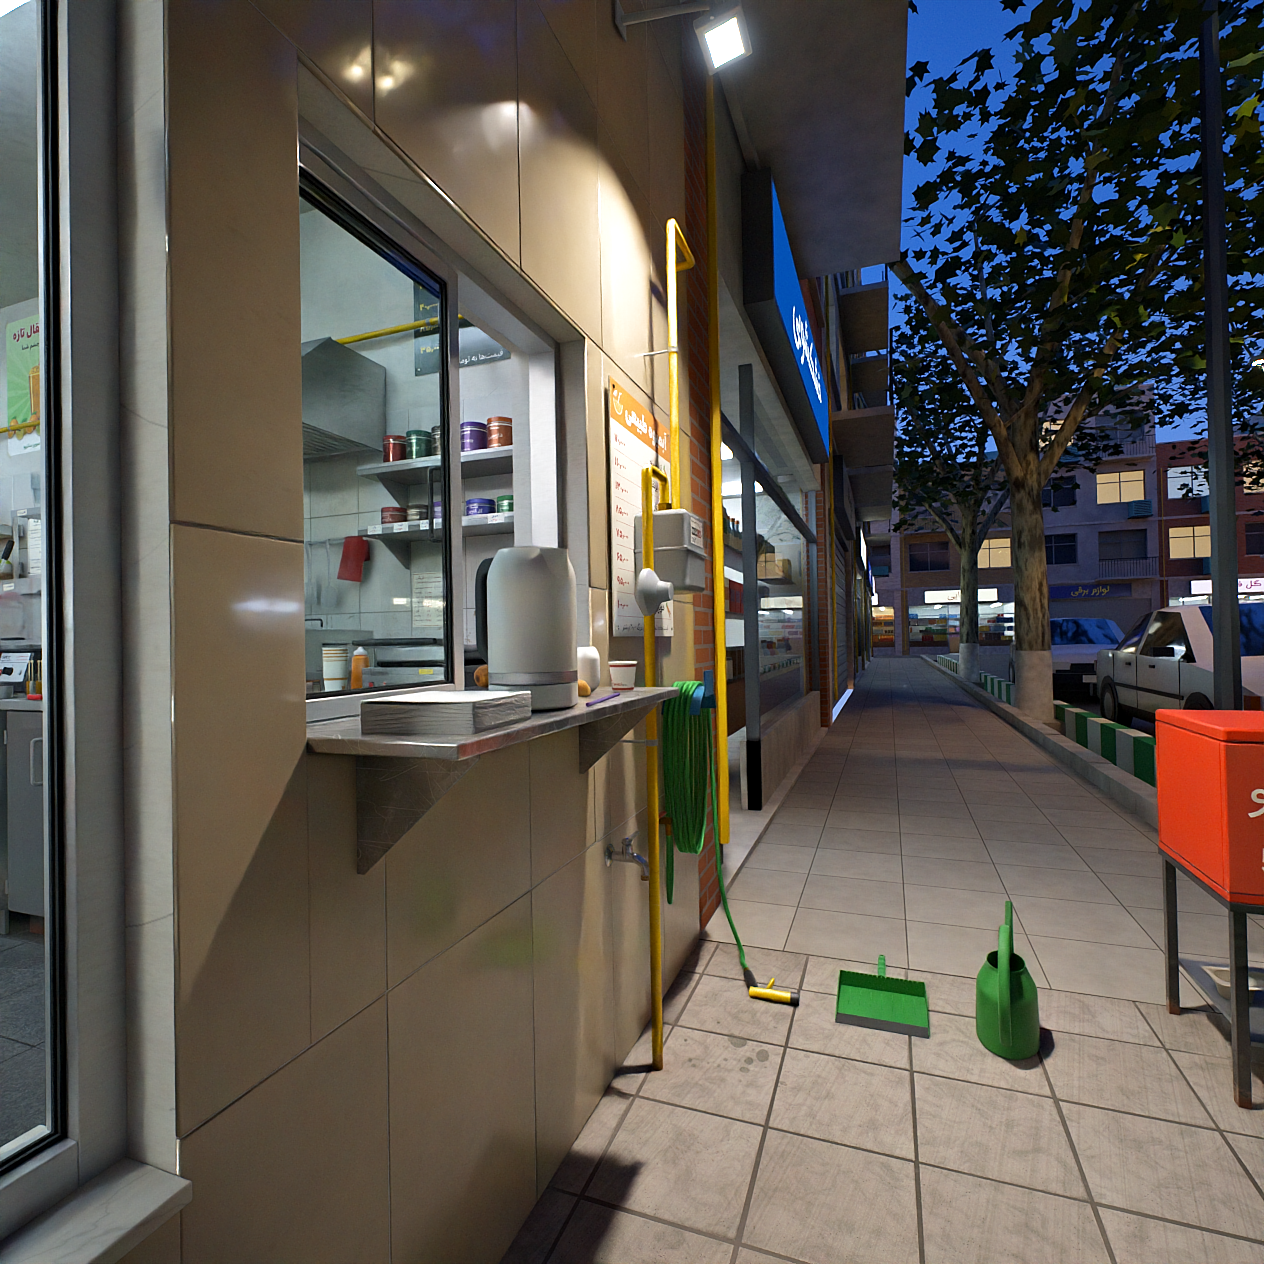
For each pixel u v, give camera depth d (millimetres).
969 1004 1969
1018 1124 1485
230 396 726
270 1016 756
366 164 1011
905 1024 1860
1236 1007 1526
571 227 1544
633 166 1946
